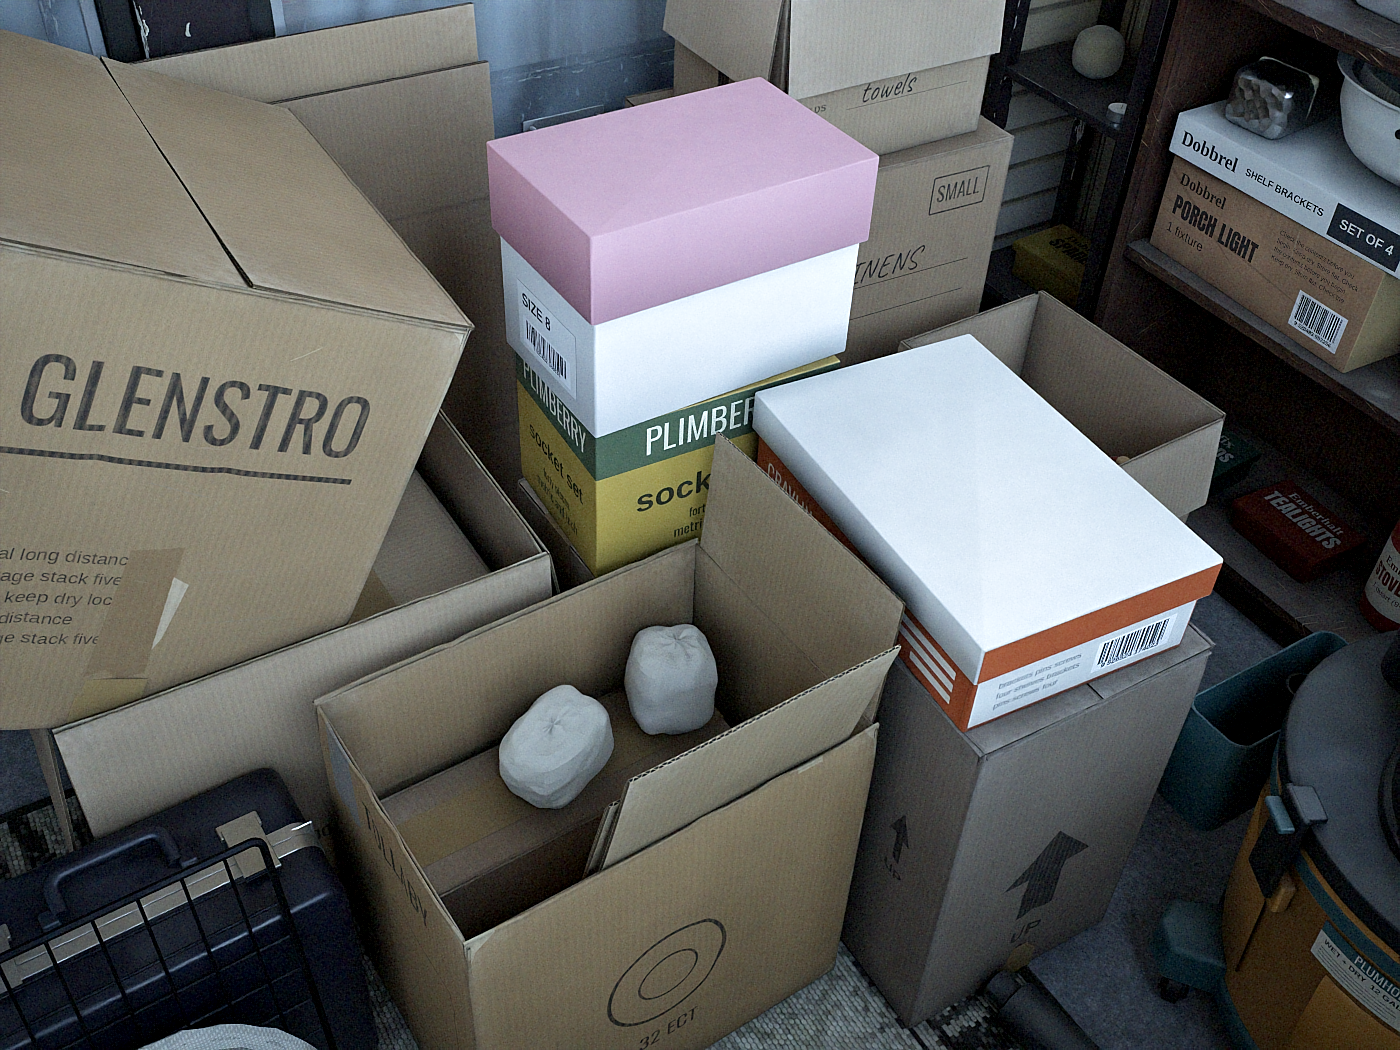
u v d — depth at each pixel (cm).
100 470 114.3
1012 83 220.3
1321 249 177.4
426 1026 141.5
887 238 181.5
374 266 127.2
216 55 157.1
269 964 130.3
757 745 117.3
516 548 155.4
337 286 119.5
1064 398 190.5
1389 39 160.4
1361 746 135.4
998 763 127.0
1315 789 131.2
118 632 125.0
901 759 137.4
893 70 166.9
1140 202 199.0
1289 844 129.6
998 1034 156.2
